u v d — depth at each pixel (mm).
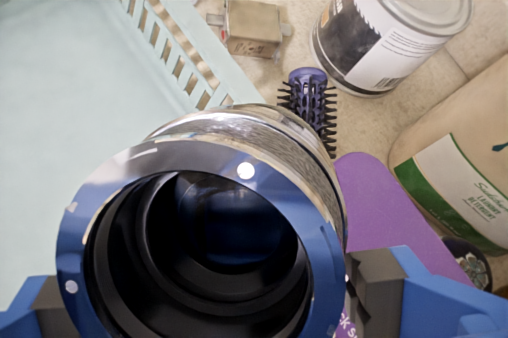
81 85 407
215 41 344
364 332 107
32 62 401
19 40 404
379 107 497
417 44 407
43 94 395
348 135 474
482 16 497
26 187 366
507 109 333
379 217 305
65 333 101
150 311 110
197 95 392
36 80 397
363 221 300
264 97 460
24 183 367
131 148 89
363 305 105
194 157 85
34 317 98
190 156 85
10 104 384
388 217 307
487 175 378
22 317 95
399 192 316
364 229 299
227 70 338
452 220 444
